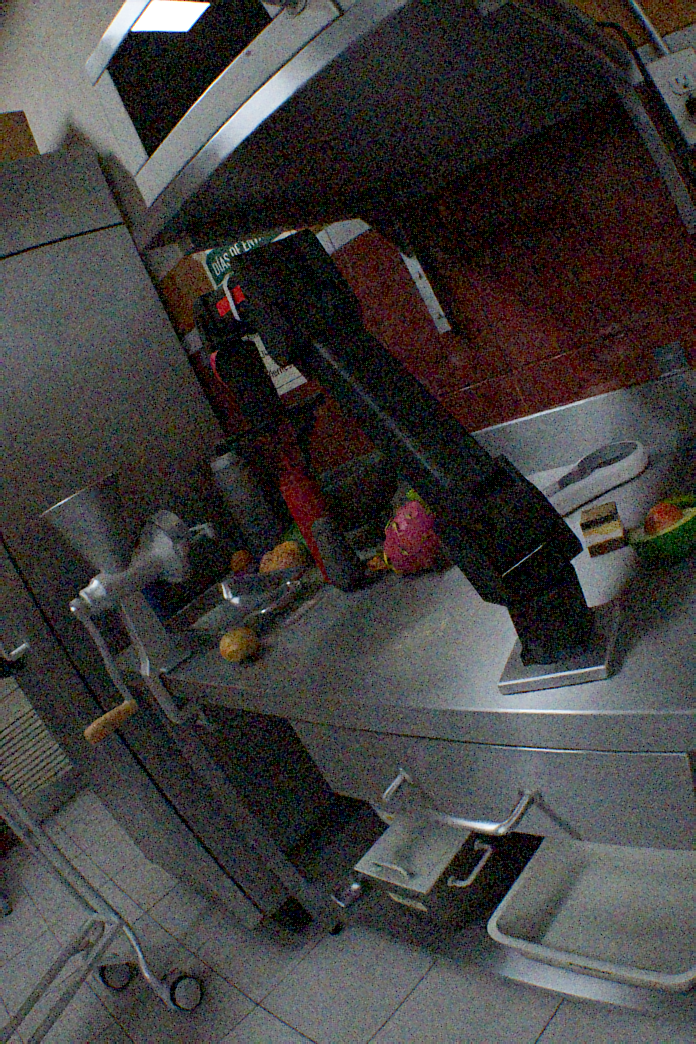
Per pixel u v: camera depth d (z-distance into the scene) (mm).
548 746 429
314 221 764
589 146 671
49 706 1267
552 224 764
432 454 467
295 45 406
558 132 686
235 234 665
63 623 1077
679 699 348
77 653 1086
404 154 701
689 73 494
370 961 1133
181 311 1351
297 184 652
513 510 439
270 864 1194
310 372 563
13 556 1037
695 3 462
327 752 661
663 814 386
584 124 657
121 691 859
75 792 2560
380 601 772
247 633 781
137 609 883
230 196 590
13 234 1088
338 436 1225
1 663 1118
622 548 583
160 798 1139
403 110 540
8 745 2387
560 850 935
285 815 1331
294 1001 1079
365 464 1079
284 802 1337
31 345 1104
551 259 792
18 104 1411
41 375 1114
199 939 1389
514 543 435
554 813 465
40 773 2462
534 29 368
